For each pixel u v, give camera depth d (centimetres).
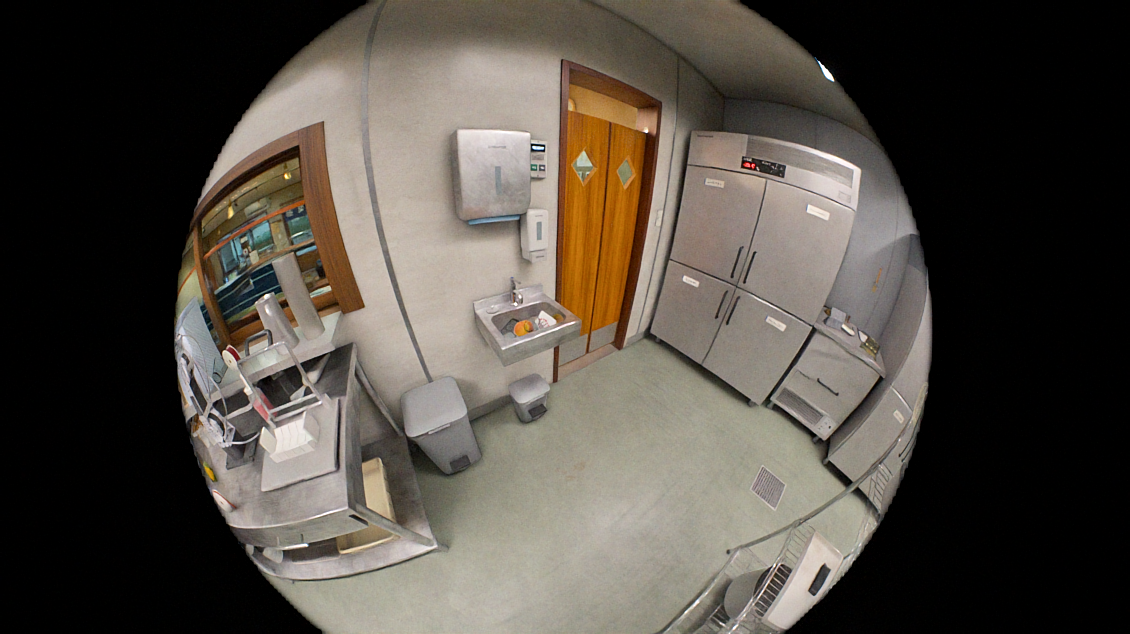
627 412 160.4
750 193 109.5
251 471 29.0
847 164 47.9
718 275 149.4
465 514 101.1
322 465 39.0
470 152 66.8
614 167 122.5
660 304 203.3
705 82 110.4
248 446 33.9
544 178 99.3
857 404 81.6
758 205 108.3
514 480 119.6
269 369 47.4
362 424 104.2
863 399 82.1
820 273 88.3
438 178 75.6
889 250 60.2
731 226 129.0
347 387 63.8
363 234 69.6
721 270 146.2
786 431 132.3
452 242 92.1
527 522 100.5
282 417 44.2
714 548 80.3
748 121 125.4
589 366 200.1
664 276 203.3
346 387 63.6
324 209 56.0
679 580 70.6
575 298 159.9
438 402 101.6
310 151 42.3
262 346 54.3
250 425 40.7
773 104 97.0
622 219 147.5
